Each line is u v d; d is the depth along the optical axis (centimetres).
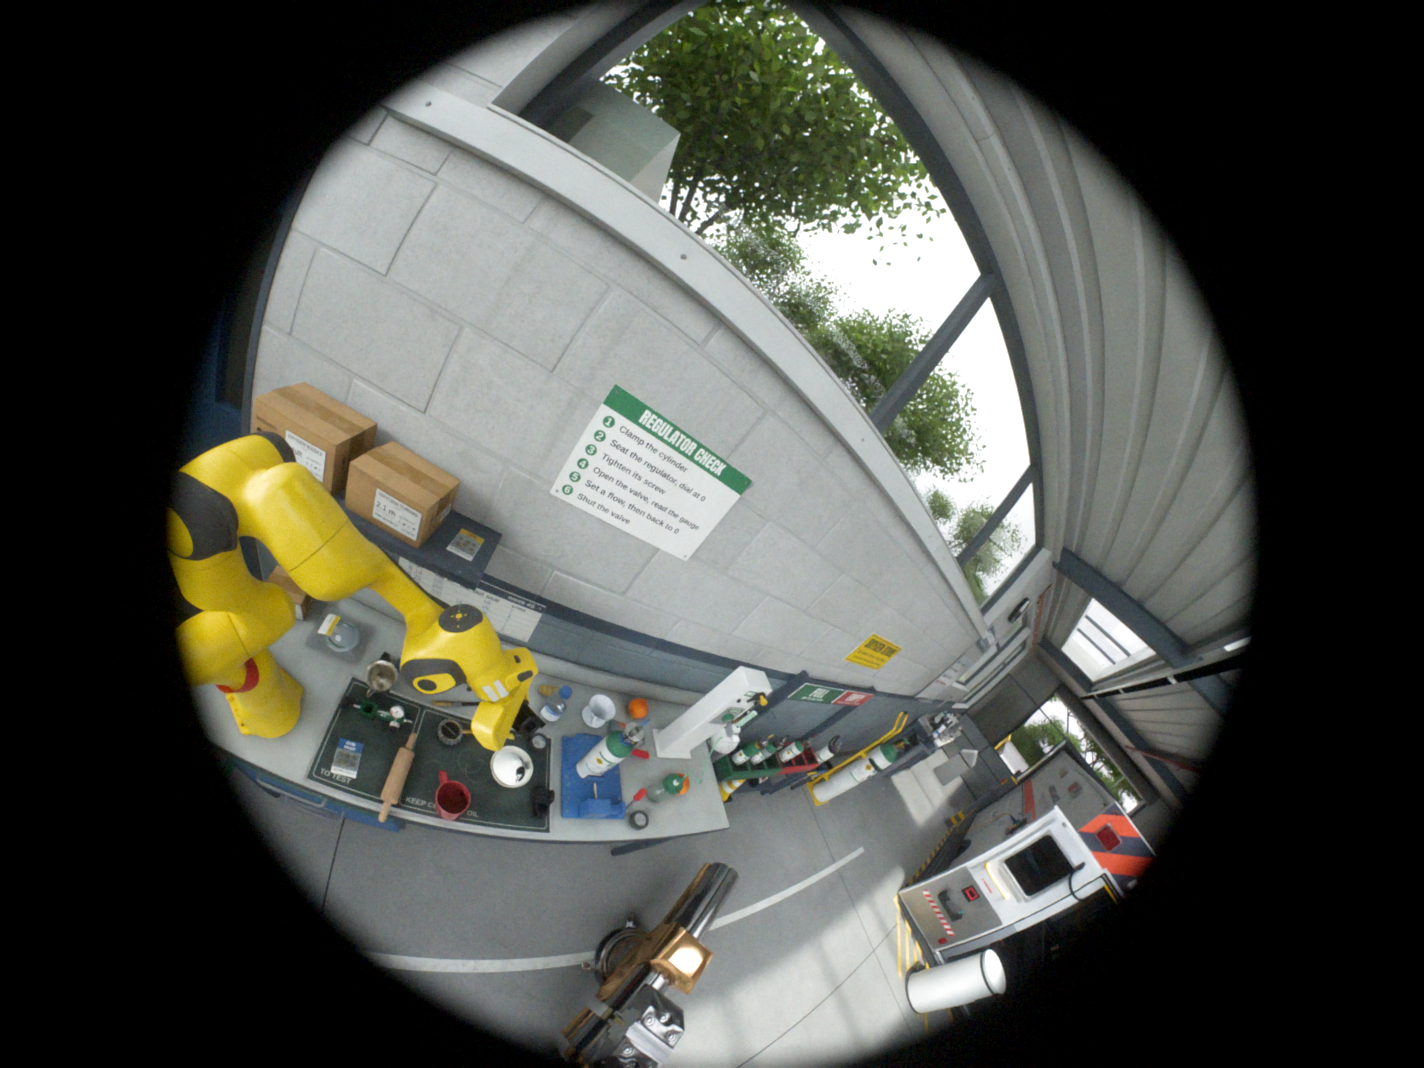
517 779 59.4
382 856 51.9
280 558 17.6
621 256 47.5
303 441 30.5
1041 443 126.1
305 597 46.0
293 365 31.9
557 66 21.9
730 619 110.7
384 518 43.8
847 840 205.2
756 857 156.5
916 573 130.8
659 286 52.6
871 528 105.2
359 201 21.9
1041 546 202.7
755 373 67.4
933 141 42.7
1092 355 74.0
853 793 267.3
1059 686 546.3
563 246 43.3
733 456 77.8
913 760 312.0
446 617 38.3
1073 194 32.8
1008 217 50.5
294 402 29.3
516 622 86.5
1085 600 220.9
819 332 591.5
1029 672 633.7
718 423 71.8
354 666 51.9
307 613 47.7
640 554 86.0
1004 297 76.0
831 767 258.3
